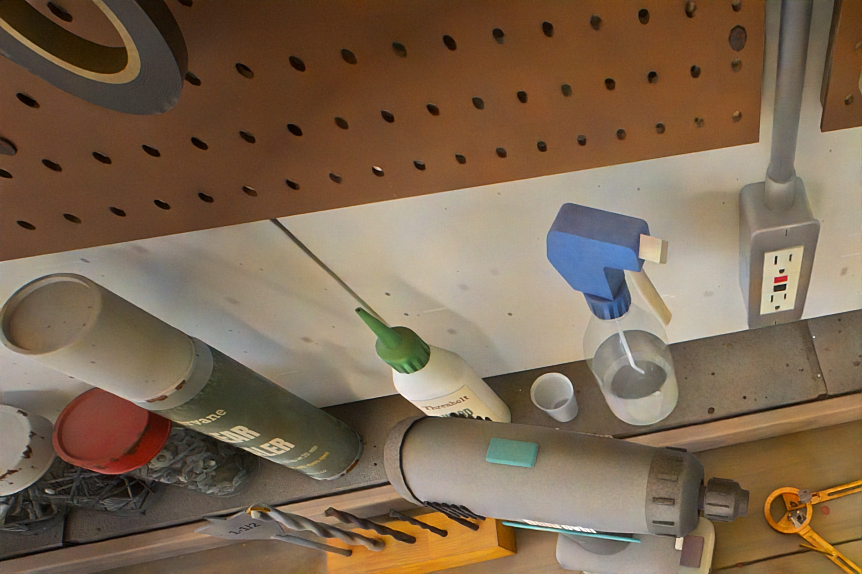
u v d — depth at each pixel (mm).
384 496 465
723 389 498
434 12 213
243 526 347
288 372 426
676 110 273
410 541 440
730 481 269
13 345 274
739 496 264
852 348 512
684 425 494
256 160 252
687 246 390
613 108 265
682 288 433
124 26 173
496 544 447
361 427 481
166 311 345
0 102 210
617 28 233
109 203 255
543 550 487
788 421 492
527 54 234
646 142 286
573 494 245
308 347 404
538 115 260
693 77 259
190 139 237
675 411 491
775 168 316
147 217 266
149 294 330
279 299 355
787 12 239
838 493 507
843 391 501
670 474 248
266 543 484
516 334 442
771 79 288
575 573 482
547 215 339
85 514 456
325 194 274
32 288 284
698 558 429
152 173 247
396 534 420
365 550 444
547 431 255
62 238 266
